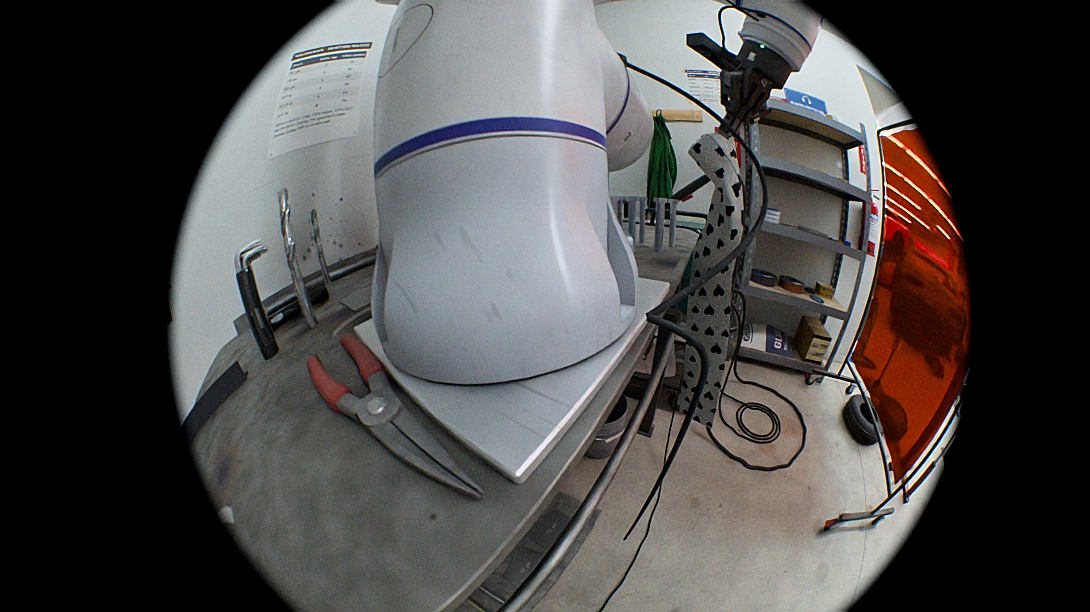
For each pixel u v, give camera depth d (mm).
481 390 107
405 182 84
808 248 1161
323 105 229
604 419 108
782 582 271
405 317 97
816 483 583
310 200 347
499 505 67
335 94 239
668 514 709
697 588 408
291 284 329
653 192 1466
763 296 1207
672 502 752
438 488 70
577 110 90
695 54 862
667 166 1363
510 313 98
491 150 82
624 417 887
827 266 1109
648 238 497
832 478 554
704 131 1208
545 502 72
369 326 170
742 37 99
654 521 693
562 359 114
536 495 71
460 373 104
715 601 334
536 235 100
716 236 330
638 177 1626
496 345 100
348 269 450
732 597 321
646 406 251
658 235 358
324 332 184
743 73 137
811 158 851
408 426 85
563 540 133
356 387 116
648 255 355
